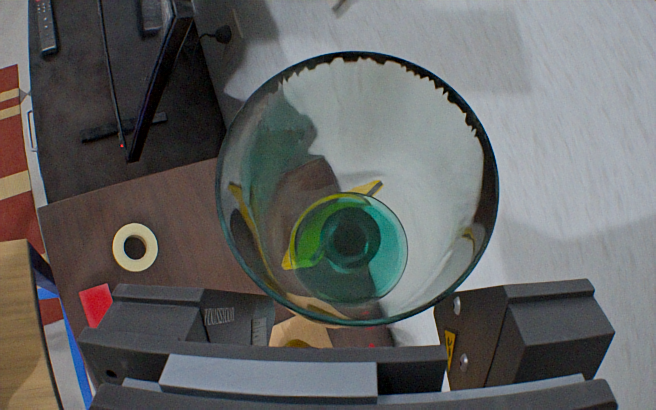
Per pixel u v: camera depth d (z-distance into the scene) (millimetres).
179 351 78
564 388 64
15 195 997
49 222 410
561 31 314
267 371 74
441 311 169
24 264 373
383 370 76
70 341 904
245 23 736
